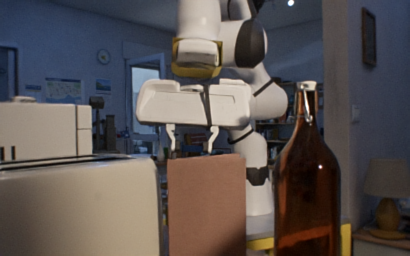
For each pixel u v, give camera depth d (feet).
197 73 1.963
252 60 2.215
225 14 2.739
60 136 1.886
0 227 0.924
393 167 4.732
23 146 1.737
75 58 16.315
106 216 1.170
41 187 1.014
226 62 2.269
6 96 22.631
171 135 1.908
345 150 5.111
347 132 5.083
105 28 17.534
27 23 14.599
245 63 2.242
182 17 1.988
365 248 4.997
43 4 15.105
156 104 1.915
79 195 1.100
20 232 0.959
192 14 1.962
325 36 5.263
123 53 18.273
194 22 1.959
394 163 4.738
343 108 5.113
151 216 1.335
